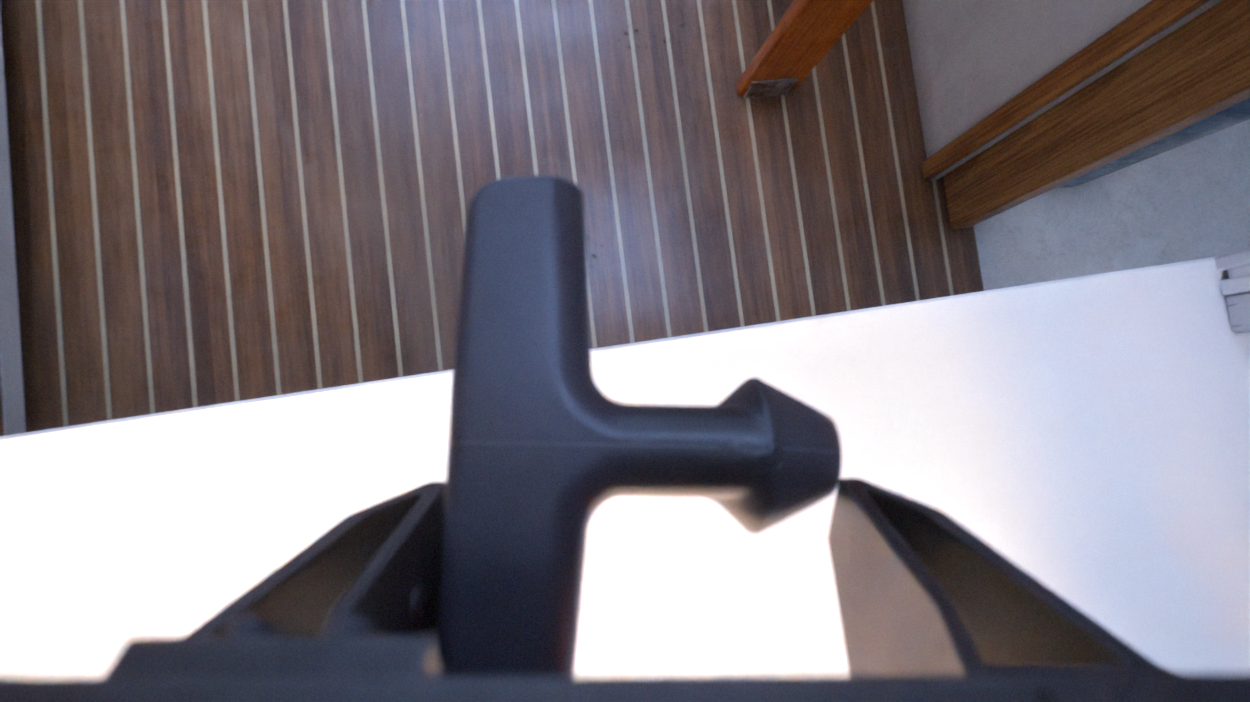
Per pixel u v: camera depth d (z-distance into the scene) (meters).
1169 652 0.342
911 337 0.343
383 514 0.106
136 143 1.010
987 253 1.117
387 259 1.029
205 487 0.307
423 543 0.103
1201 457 0.352
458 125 1.055
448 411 0.319
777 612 0.326
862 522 0.103
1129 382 0.352
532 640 0.101
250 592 0.092
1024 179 0.925
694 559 0.324
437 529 0.110
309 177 1.028
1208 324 0.358
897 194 1.111
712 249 1.076
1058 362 0.349
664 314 1.061
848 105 1.116
